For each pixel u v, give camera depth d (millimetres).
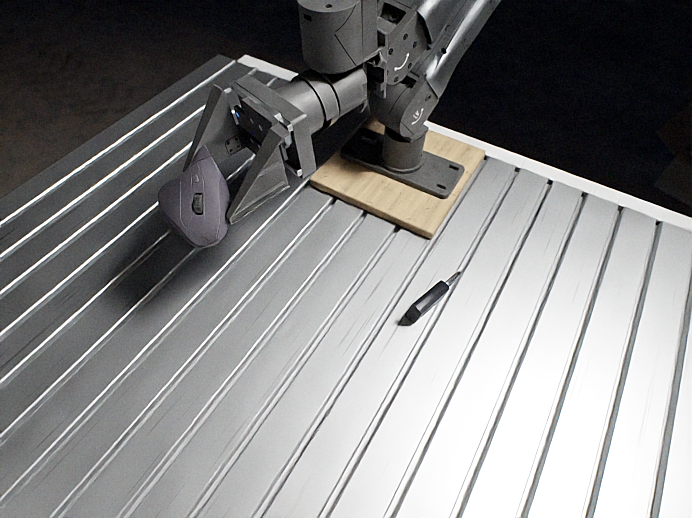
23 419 469
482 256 597
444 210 625
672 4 2927
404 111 548
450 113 2183
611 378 497
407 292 562
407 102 546
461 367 515
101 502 418
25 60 2429
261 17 2755
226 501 419
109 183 673
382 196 640
